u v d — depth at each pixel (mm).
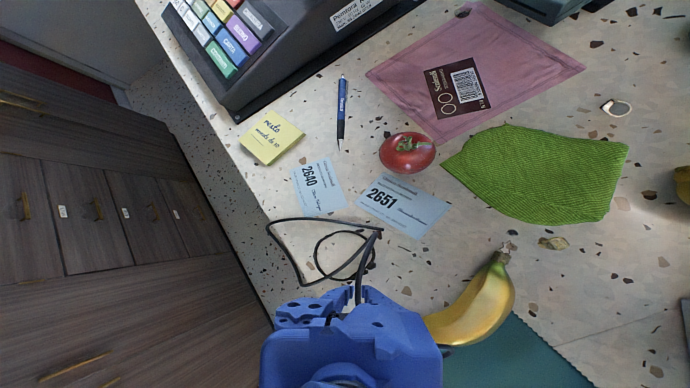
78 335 652
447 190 247
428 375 81
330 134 302
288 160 315
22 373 544
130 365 689
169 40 447
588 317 195
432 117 265
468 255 230
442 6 287
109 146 1175
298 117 323
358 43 310
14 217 721
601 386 186
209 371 830
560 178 211
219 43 330
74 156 1001
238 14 315
